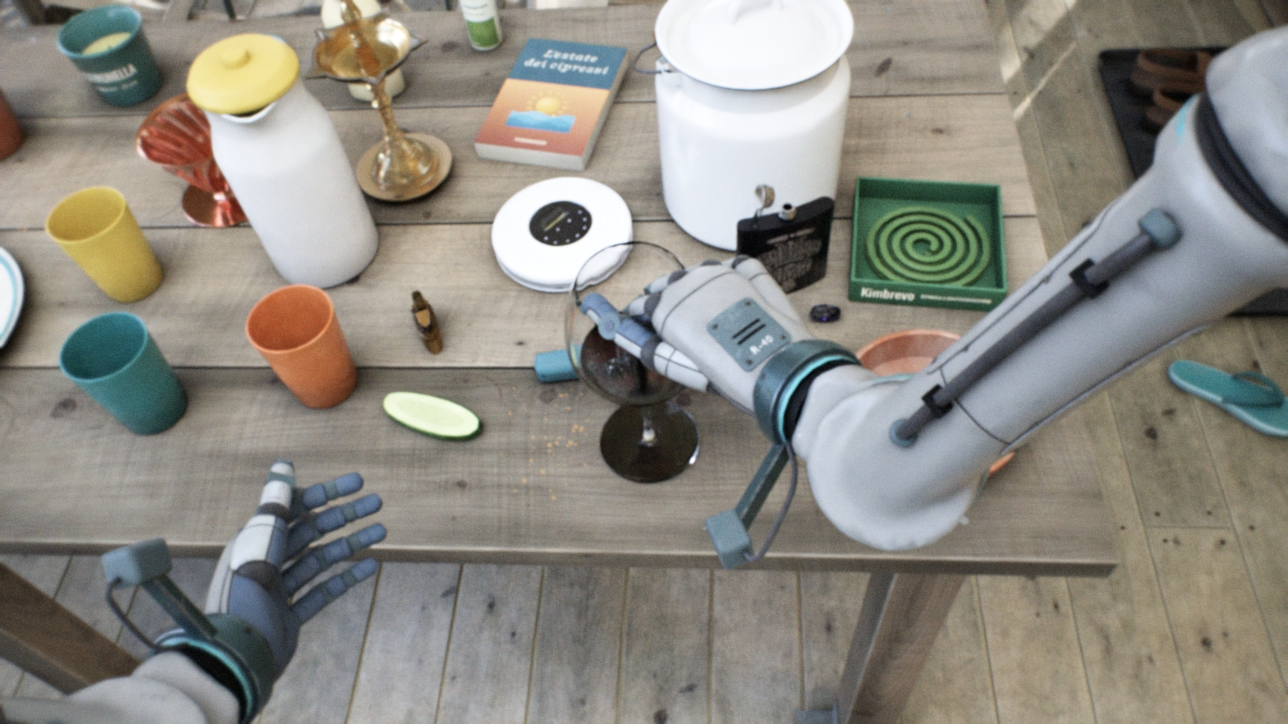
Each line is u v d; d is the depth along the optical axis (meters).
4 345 1.002
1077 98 2.184
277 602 0.601
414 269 1.018
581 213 1.007
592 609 1.585
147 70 1.195
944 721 1.444
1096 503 0.809
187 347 0.981
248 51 0.852
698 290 0.582
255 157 0.871
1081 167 2.063
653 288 0.632
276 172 0.881
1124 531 1.591
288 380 0.882
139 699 0.451
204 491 0.883
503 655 1.553
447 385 0.929
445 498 0.859
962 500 0.452
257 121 0.843
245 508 0.869
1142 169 2.037
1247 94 0.280
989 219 0.991
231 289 1.022
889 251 0.977
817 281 0.966
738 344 0.558
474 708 1.509
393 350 0.958
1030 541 0.795
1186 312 0.319
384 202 1.079
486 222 1.052
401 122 1.154
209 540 0.853
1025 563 0.790
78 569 1.700
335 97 1.191
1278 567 1.538
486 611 1.597
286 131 0.869
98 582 1.682
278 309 0.891
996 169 1.036
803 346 0.529
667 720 1.476
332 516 0.664
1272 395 1.696
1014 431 0.399
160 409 0.901
